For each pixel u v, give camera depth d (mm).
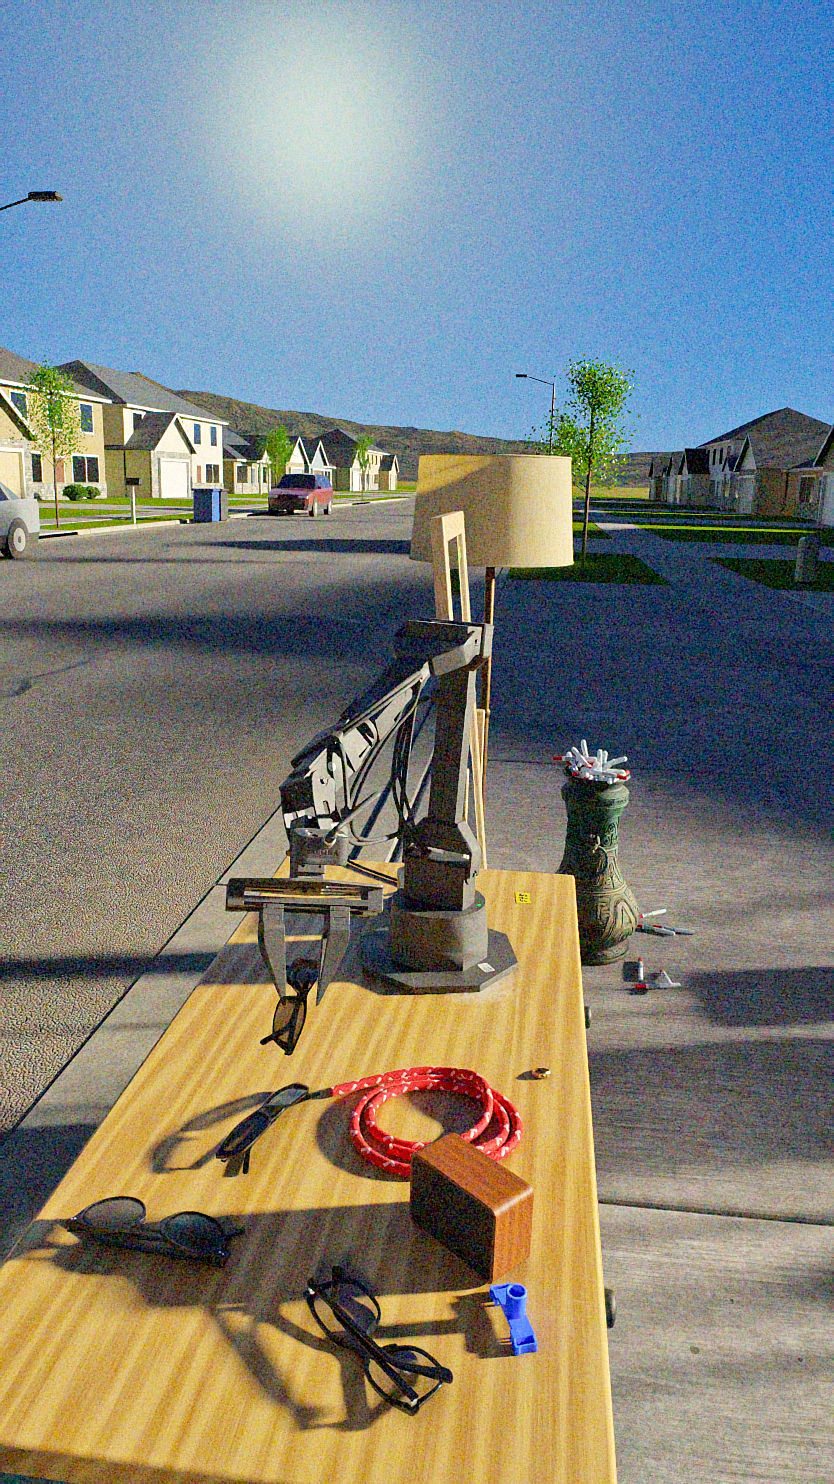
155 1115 1003
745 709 7028
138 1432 667
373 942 1370
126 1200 855
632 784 5183
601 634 10392
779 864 4125
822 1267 1978
